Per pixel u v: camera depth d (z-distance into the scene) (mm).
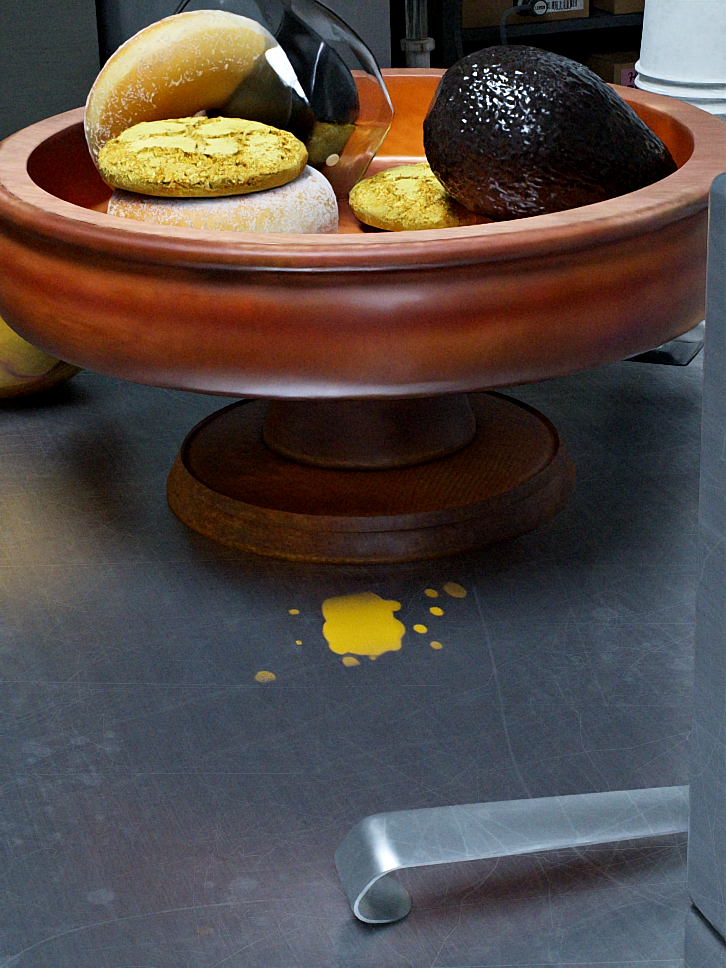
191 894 591
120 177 770
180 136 783
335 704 692
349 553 792
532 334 701
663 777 642
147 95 818
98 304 718
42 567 800
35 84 3844
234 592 774
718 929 438
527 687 698
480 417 874
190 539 820
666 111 850
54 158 849
